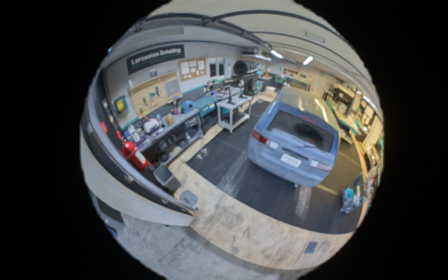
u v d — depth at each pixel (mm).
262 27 468
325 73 3760
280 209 1480
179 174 1967
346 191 1211
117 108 900
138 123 1463
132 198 377
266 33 597
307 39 409
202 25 376
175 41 1228
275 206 1532
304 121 1149
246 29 572
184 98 2277
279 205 1537
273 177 1967
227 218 1411
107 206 592
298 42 593
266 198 1657
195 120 2210
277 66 5446
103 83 450
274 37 684
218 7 190
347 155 2263
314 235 940
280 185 1829
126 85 954
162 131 1598
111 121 686
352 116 3543
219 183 1880
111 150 288
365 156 1837
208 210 1497
